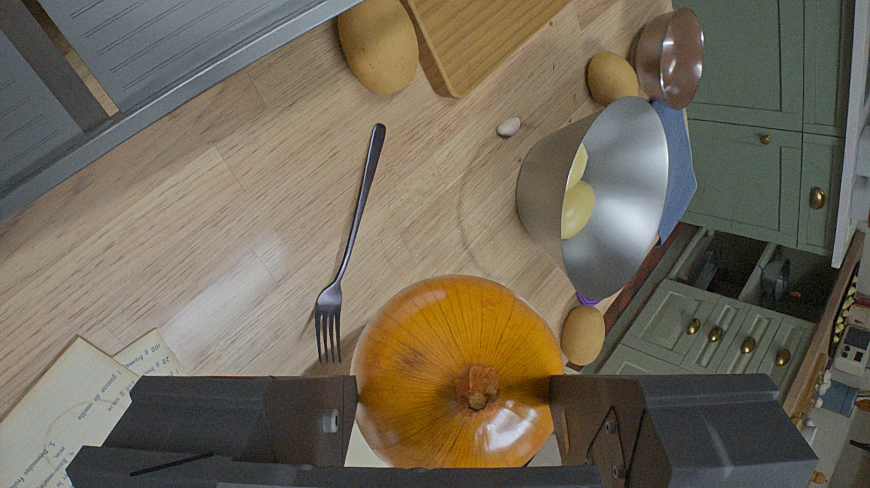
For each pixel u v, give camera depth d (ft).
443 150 1.735
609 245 2.203
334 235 1.525
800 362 6.687
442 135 1.717
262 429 0.296
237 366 1.402
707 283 9.534
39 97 0.756
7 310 1.000
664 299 8.371
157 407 0.293
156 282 1.208
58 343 1.081
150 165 1.144
